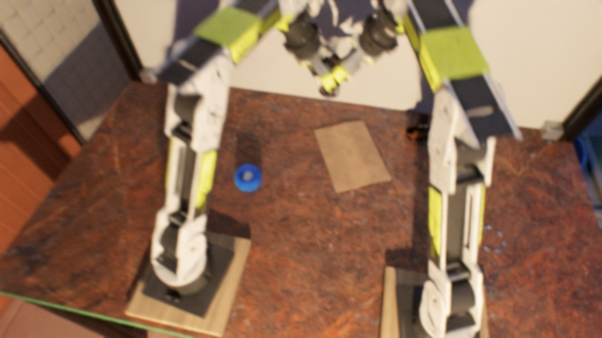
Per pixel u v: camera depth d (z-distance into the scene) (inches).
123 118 41.12
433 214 20.82
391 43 24.66
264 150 38.10
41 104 58.90
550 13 29.86
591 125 82.99
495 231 32.23
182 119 21.03
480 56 17.97
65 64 64.76
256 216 33.36
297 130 39.77
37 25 58.18
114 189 35.30
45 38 59.90
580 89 34.80
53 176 64.19
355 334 27.21
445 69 17.54
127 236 32.25
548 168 36.35
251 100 42.72
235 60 19.93
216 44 19.58
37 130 59.37
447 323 23.18
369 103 41.81
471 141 16.19
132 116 41.30
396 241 31.73
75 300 28.91
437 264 21.66
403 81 38.36
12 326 57.87
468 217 21.75
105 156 37.80
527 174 35.93
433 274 22.79
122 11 38.69
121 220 33.23
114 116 41.33
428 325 23.89
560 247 31.26
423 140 38.74
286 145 38.48
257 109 41.80
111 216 33.49
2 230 56.32
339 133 39.14
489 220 32.89
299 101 42.55
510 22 31.12
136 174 36.36
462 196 21.36
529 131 39.38
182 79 18.20
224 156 37.66
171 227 24.95
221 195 34.77
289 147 38.31
